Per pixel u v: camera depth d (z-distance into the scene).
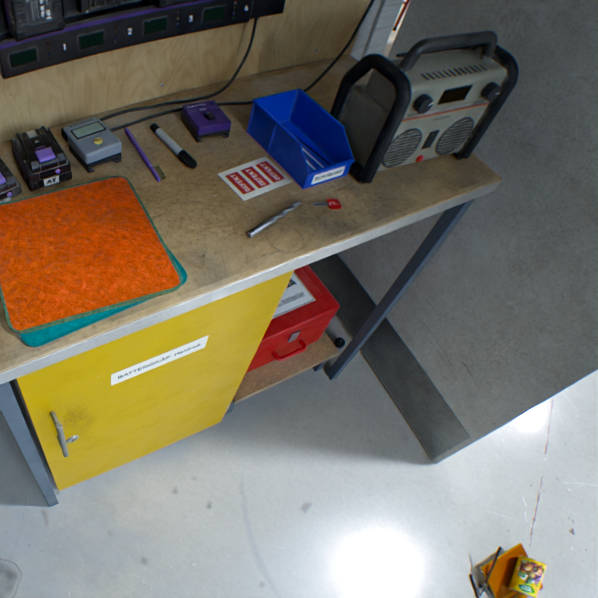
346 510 1.385
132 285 0.730
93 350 0.815
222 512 1.424
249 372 1.485
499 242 0.979
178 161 0.867
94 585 1.353
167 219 0.799
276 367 1.486
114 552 1.395
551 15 0.699
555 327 0.904
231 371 1.157
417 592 1.244
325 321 1.399
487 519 1.315
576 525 1.265
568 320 0.871
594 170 0.731
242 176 0.838
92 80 0.884
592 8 0.635
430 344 1.295
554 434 1.416
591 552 1.220
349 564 1.308
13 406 0.833
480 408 1.175
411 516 1.352
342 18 0.938
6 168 0.821
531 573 1.129
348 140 0.816
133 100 0.955
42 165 0.803
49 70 0.835
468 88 0.680
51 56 0.743
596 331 0.818
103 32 0.736
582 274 0.814
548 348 0.934
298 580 1.304
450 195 0.793
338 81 0.978
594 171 0.732
